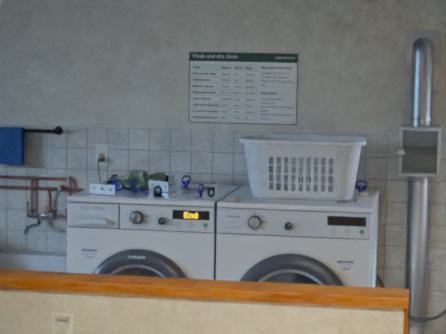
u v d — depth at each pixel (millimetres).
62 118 6219
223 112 6072
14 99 6253
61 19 6170
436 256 5964
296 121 6015
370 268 5271
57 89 6209
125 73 6141
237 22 6020
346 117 5974
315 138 5735
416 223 5854
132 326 3581
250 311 3516
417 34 5873
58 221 6276
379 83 5931
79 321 3608
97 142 6200
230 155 6090
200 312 3542
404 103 5919
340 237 5225
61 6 6164
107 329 3595
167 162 6148
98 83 6169
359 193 5722
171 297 3552
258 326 3517
